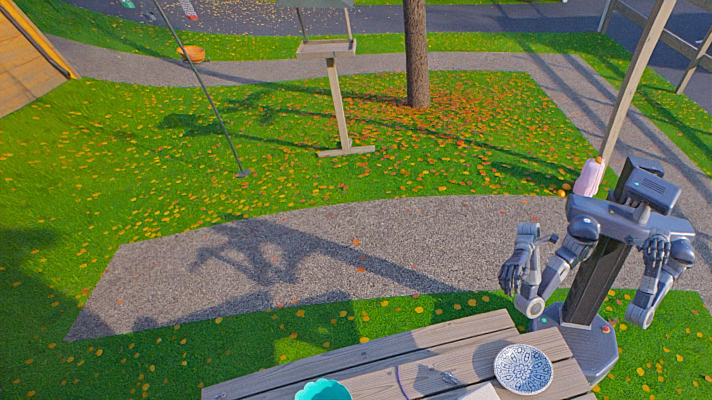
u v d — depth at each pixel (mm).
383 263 2449
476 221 2686
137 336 2183
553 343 1241
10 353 2112
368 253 2500
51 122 3806
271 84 4604
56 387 1982
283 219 2729
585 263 1545
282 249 2545
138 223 2851
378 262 2454
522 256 1059
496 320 1663
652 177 966
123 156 3515
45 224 2845
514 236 2607
